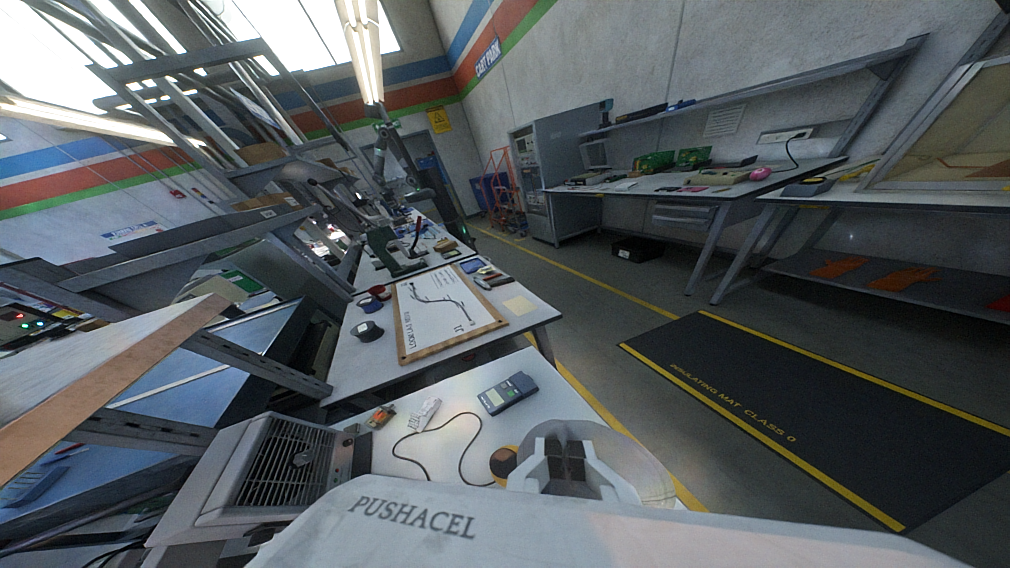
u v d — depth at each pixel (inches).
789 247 63.52
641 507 3.20
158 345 7.64
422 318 33.35
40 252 151.51
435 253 59.72
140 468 20.38
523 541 2.85
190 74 91.16
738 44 51.47
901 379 39.54
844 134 45.74
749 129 57.34
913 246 47.39
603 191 70.96
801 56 45.90
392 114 162.84
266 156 35.39
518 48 101.44
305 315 44.17
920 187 30.22
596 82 81.79
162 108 128.36
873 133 44.14
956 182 28.16
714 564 2.47
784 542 2.62
